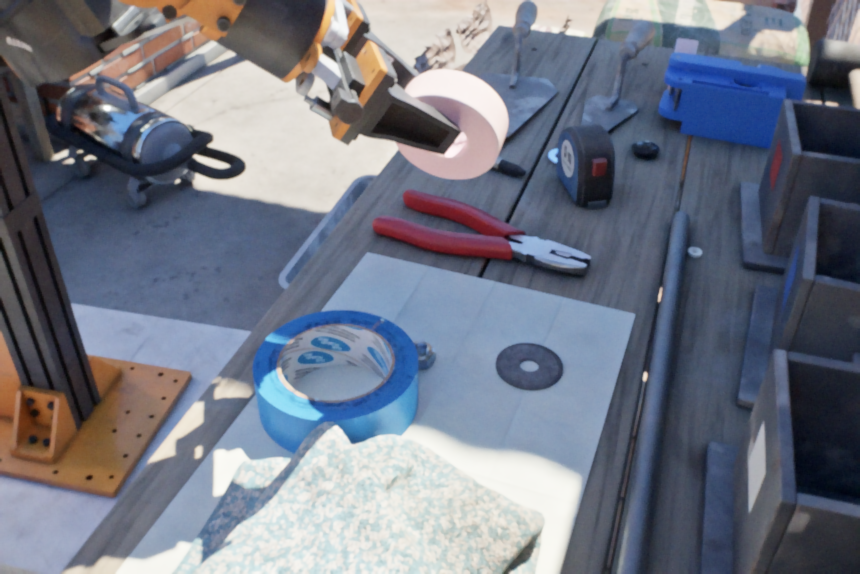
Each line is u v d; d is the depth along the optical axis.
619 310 0.678
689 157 0.898
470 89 0.486
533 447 0.557
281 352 0.574
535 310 0.677
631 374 0.618
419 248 0.750
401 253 0.743
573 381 0.610
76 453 1.029
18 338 0.975
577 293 0.698
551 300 0.688
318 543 0.445
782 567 0.415
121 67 2.848
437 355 0.631
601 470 0.543
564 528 0.504
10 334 0.976
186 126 2.368
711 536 0.492
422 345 0.626
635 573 0.462
